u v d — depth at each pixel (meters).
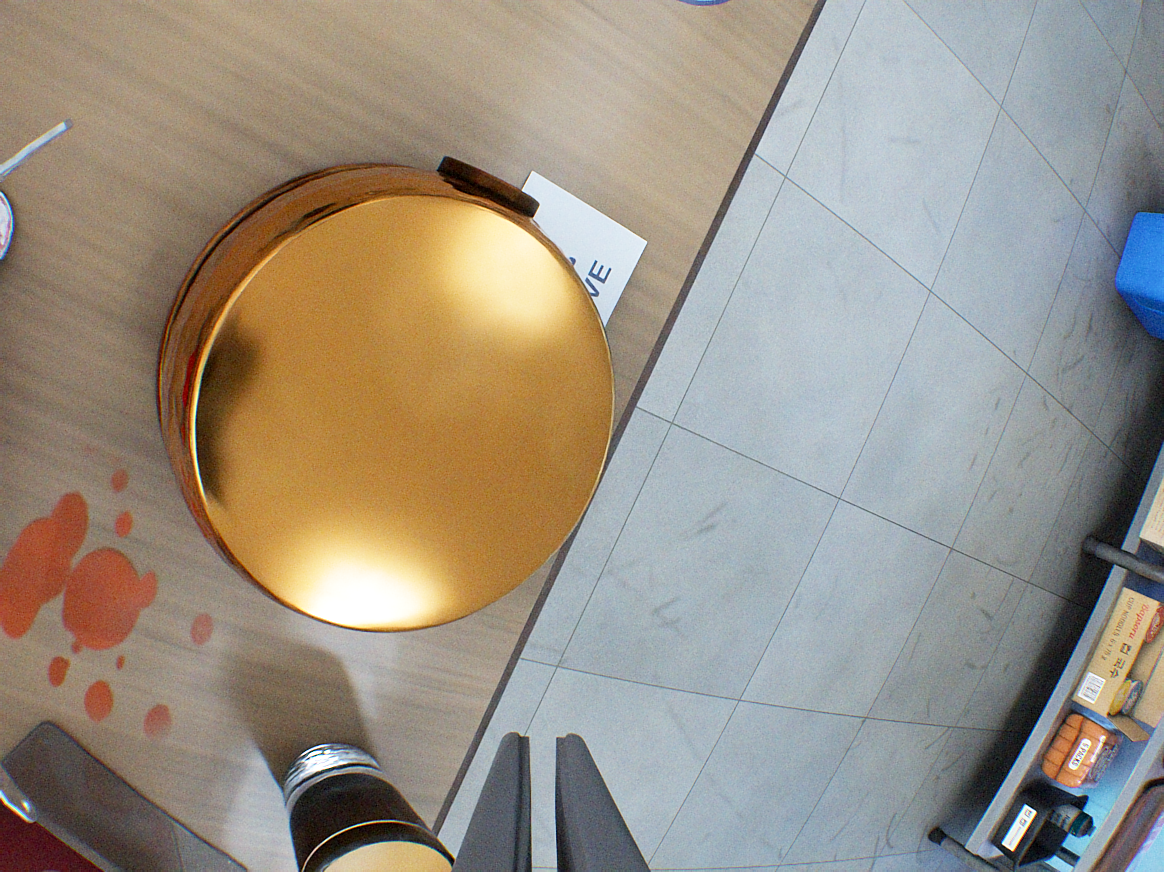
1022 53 1.521
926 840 2.087
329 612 0.205
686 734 1.450
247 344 0.180
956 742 1.998
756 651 1.489
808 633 1.552
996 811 1.971
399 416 0.205
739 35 0.288
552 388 0.225
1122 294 1.898
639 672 1.355
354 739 0.272
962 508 1.724
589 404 0.232
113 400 0.207
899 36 1.336
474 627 0.288
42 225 0.185
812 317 1.369
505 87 0.249
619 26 0.263
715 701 1.467
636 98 0.273
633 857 0.072
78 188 0.188
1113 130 1.762
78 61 0.179
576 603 1.256
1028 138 1.581
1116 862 1.802
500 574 0.230
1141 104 1.820
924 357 1.541
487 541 0.225
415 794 0.290
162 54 0.192
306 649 0.256
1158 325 1.943
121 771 0.225
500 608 0.291
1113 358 1.960
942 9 1.377
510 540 0.229
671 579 1.342
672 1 0.271
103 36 0.181
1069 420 1.895
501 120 0.251
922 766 1.936
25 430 0.193
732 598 1.423
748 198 1.248
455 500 0.218
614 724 1.355
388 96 0.231
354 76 0.224
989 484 1.760
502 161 0.255
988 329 1.631
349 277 0.190
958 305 1.563
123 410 0.209
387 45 0.226
